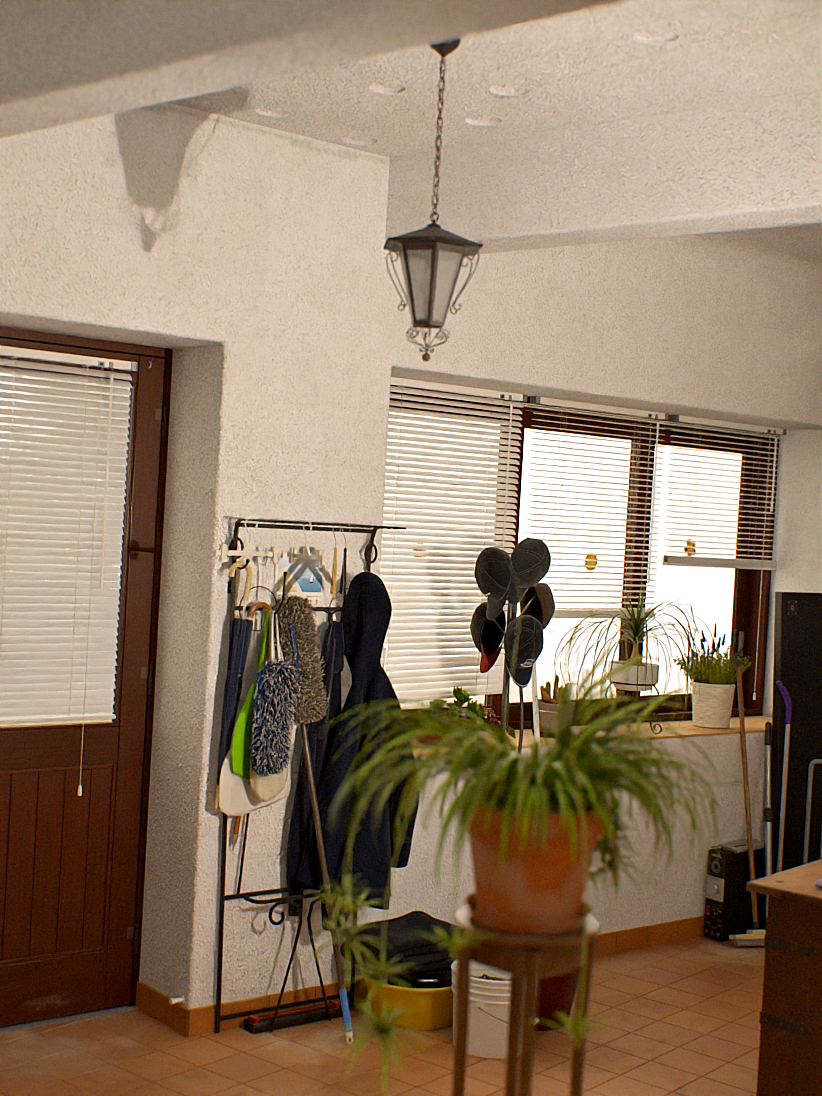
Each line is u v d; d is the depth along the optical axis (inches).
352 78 180.74
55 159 186.65
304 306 210.92
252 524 205.29
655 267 255.30
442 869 231.96
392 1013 111.27
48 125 152.86
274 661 201.00
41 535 201.89
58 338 203.21
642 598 262.70
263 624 205.16
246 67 129.10
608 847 121.69
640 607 264.24
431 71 176.15
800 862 281.53
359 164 215.67
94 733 209.52
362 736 213.39
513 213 203.77
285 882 213.65
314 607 211.33
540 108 189.04
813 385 283.99
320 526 214.46
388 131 204.39
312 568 213.52
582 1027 106.91
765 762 277.85
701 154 184.83
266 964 212.29
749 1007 231.31
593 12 153.05
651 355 255.73
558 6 109.71
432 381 241.13
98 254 190.90
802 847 281.91
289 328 209.53
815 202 174.81
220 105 196.10
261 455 207.66
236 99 192.82
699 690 277.76
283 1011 212.83
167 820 211.00
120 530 209.26
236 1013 208.36
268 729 201.47
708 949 262.67
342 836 210.11
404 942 211.81
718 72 170.39
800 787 281.54
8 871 202.95
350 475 217.34
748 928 272.32
